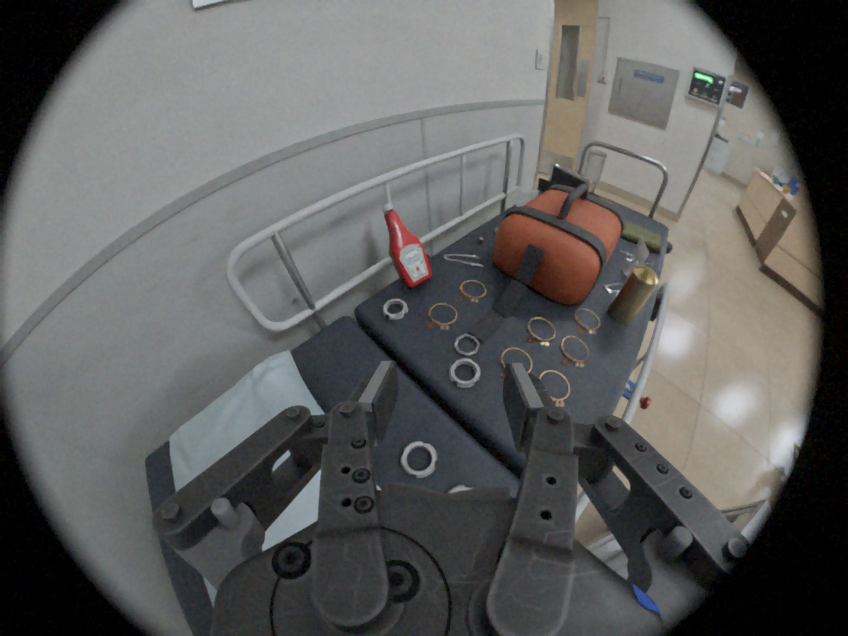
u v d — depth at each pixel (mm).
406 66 505
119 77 178
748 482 452
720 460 585
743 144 2500
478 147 680
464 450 375
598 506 53
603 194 2320
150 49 187
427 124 654
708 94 946
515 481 331
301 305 712
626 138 1862
